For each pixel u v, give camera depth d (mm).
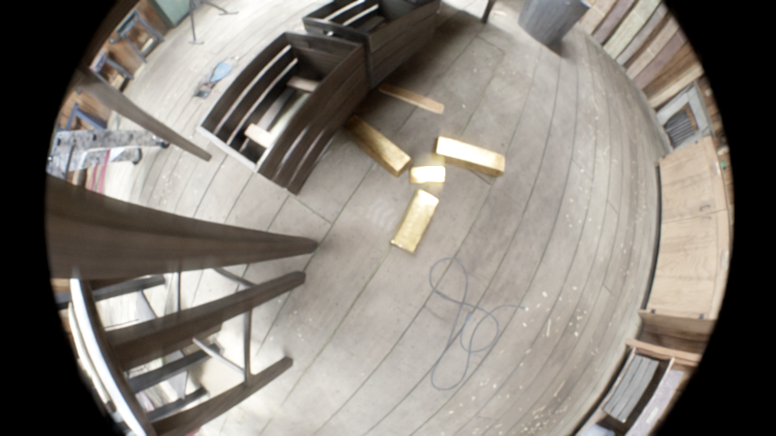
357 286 627
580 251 656
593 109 791
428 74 755
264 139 601
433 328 610
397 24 515
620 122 803
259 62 499
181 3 723
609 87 865
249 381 335
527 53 824
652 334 433
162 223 123
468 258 647
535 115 745
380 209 665
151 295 570
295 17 836
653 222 695
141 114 267
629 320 588
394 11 709
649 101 937
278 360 528
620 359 540
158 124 355
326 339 596
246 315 361
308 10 848
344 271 634
